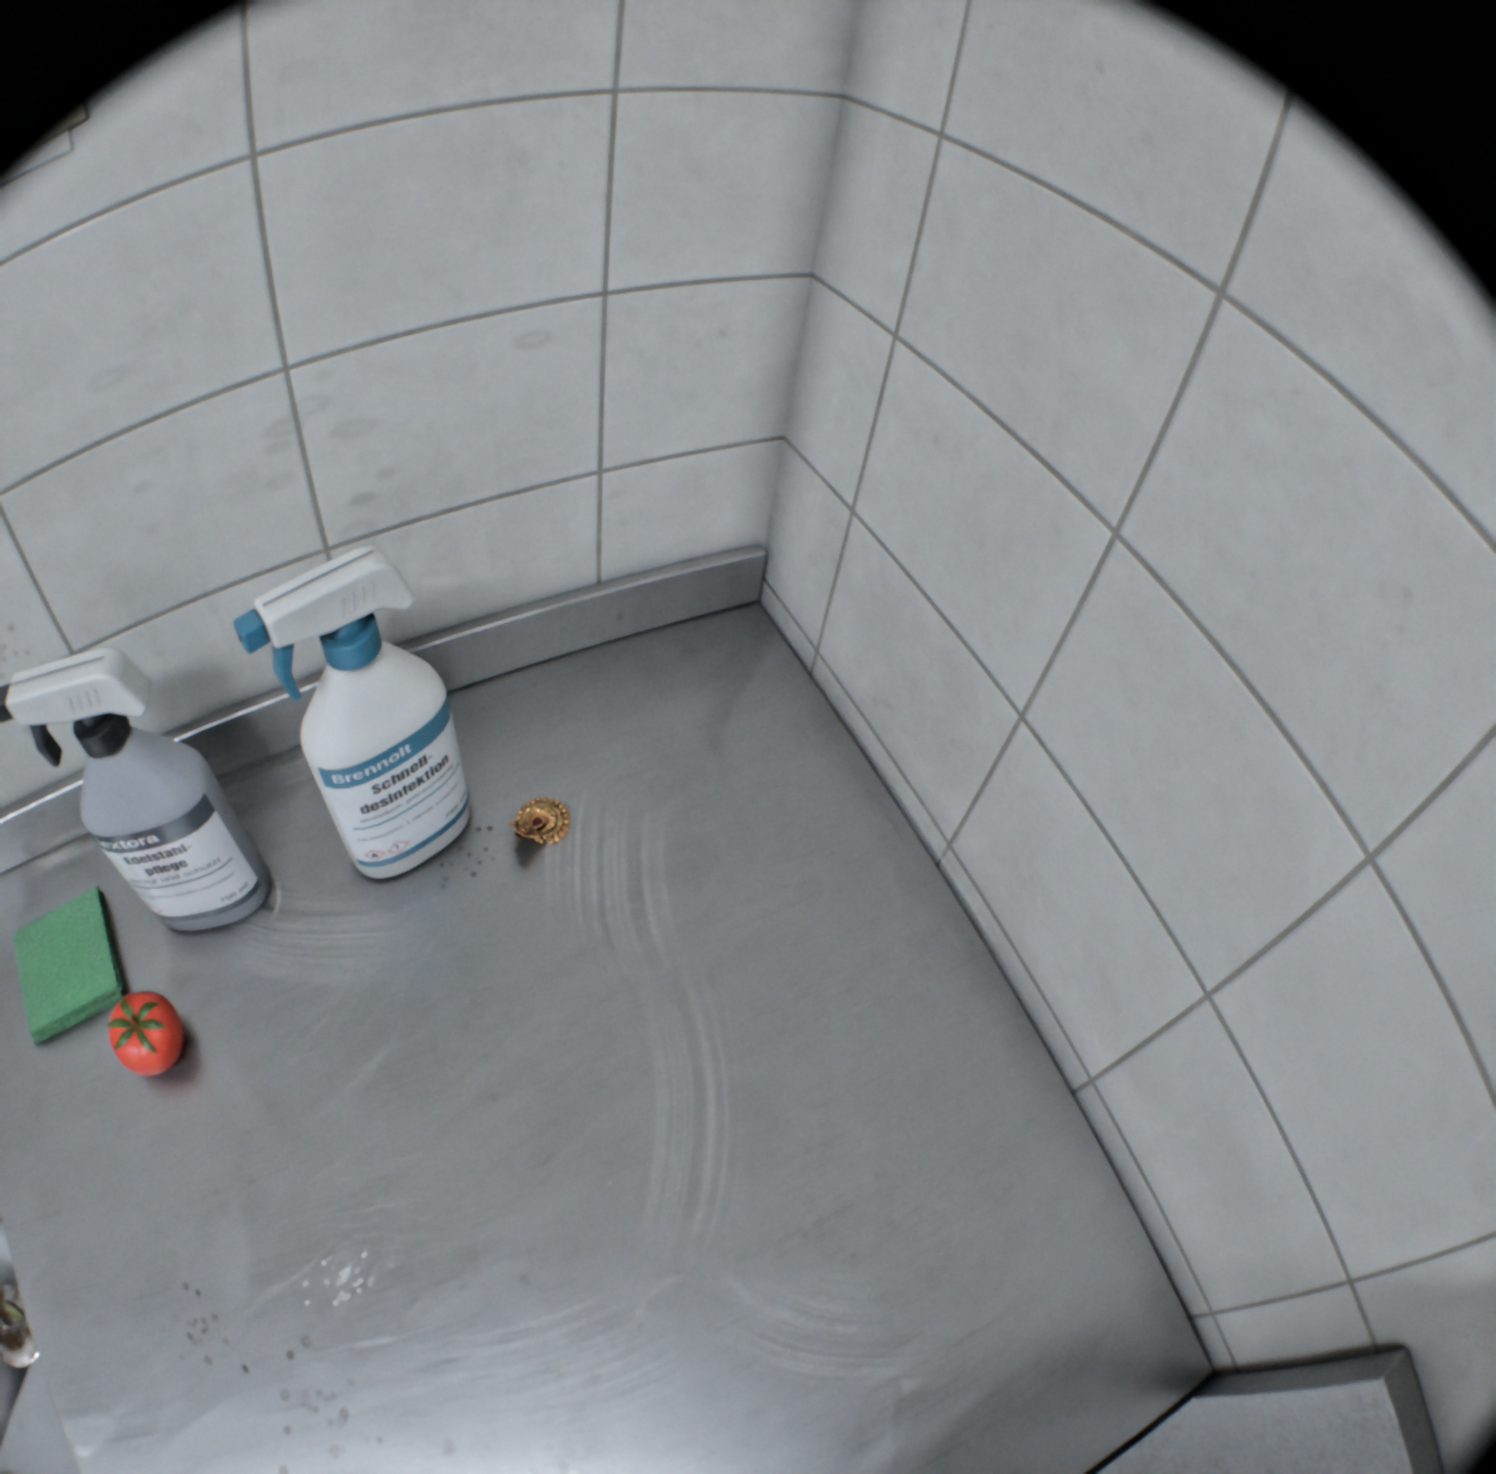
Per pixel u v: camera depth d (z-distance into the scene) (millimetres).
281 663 437
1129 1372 484
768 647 760
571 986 598
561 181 392
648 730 706
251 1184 509
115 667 396
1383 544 249
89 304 312
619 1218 526
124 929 585
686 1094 568
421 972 594
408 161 341
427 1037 572
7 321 285
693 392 576
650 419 583
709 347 545
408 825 586
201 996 568
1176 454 333
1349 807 313
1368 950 320
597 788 676
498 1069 566
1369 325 203
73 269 287
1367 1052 331
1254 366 268
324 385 446
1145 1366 485
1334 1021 350
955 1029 603
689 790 682
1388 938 307
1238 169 212
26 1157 487
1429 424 201
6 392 320
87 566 452
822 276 508
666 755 696
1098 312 330
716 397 588
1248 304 252
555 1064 571
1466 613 222
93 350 337
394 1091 552
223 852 535
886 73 345
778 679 743
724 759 698
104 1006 550
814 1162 552
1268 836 366
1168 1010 474
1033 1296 512
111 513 433
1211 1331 487
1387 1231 326
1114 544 396
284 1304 473
